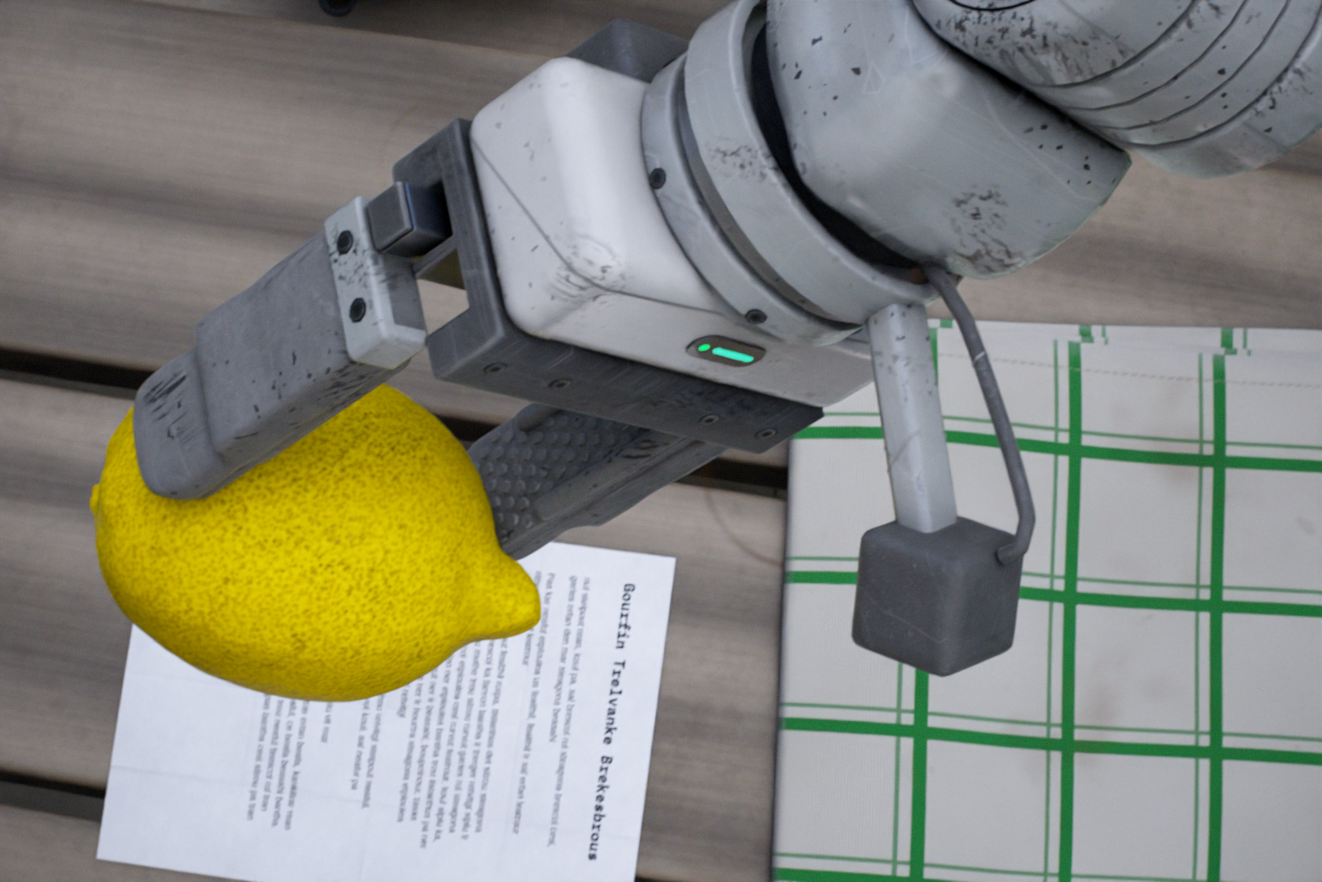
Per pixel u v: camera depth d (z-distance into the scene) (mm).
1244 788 1048
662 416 650
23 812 1049
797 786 1049
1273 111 561
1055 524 1070
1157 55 543
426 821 1049
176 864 1044
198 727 1056
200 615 676
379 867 1045
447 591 685
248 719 1056
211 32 1117
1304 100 562
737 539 1074
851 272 590
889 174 572
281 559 670
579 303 595
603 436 706
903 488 598
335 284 621
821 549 1068
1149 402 1079
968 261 598
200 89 1111
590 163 595
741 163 586
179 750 1054
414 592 679
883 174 572
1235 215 1104
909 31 564
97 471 1077
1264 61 552
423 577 680
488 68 1114
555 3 1430
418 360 1088
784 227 586
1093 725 1054
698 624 1067
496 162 609
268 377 634
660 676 1062
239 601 672
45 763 1053
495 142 610
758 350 628
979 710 1055
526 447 722
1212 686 1057
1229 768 1050
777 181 583
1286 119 564
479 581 692
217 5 1428
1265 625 1062
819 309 605
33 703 1058
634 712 1058
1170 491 1072
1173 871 1042
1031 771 1050
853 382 654
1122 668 1059
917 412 599
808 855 1043
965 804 1047
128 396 1838
